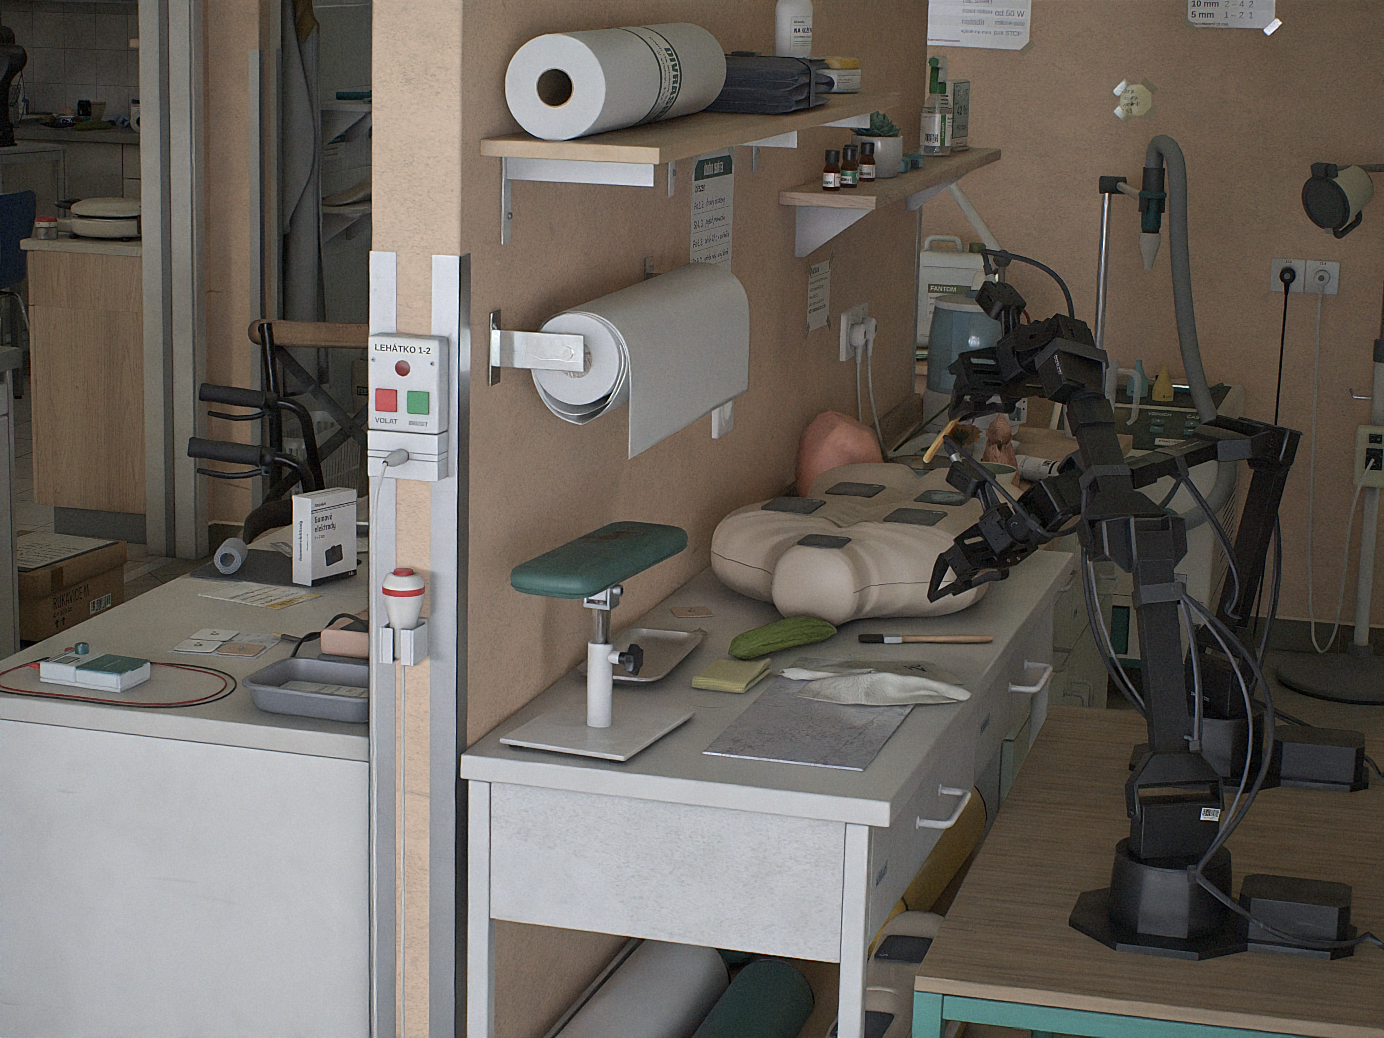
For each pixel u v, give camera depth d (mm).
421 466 2879
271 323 5999
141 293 7619
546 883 2975
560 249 3164
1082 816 3301
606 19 3256
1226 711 3447
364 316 8635
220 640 3398
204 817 3096
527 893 2984
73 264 7661
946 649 3457
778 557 3581
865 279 4733
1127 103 6770
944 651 3447
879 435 4753
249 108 7434
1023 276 6932
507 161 2955
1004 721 3668
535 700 3182
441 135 2835
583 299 3260
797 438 4351
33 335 7743
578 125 2875
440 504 2914
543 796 2956
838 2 4377
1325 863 3151
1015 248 6924
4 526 5446
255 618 3523
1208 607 6266
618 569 2936
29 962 3201
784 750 3001
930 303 6781
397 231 2869
